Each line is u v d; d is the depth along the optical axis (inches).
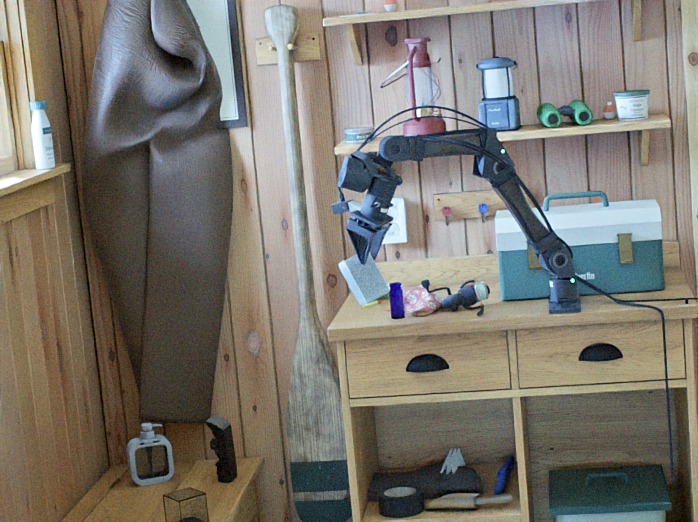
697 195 162.87
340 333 149.92
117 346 174.08
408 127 160.38
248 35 166.60
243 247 170.42
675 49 161.37
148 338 168.41
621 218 152.81
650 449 167.54
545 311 148.49
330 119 166.97
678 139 162.81
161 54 163.41
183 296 167.90
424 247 167.97
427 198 167.06
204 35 166.81
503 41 163.40
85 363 170.44
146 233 167.68
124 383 174.62
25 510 148.72
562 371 148.89
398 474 165.74
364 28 165.00
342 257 169.24
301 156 166.05
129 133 164.01
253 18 166.24
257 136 168.24
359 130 161.60
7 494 144.31
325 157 167.70
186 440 174.80
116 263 167.68
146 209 167.21
